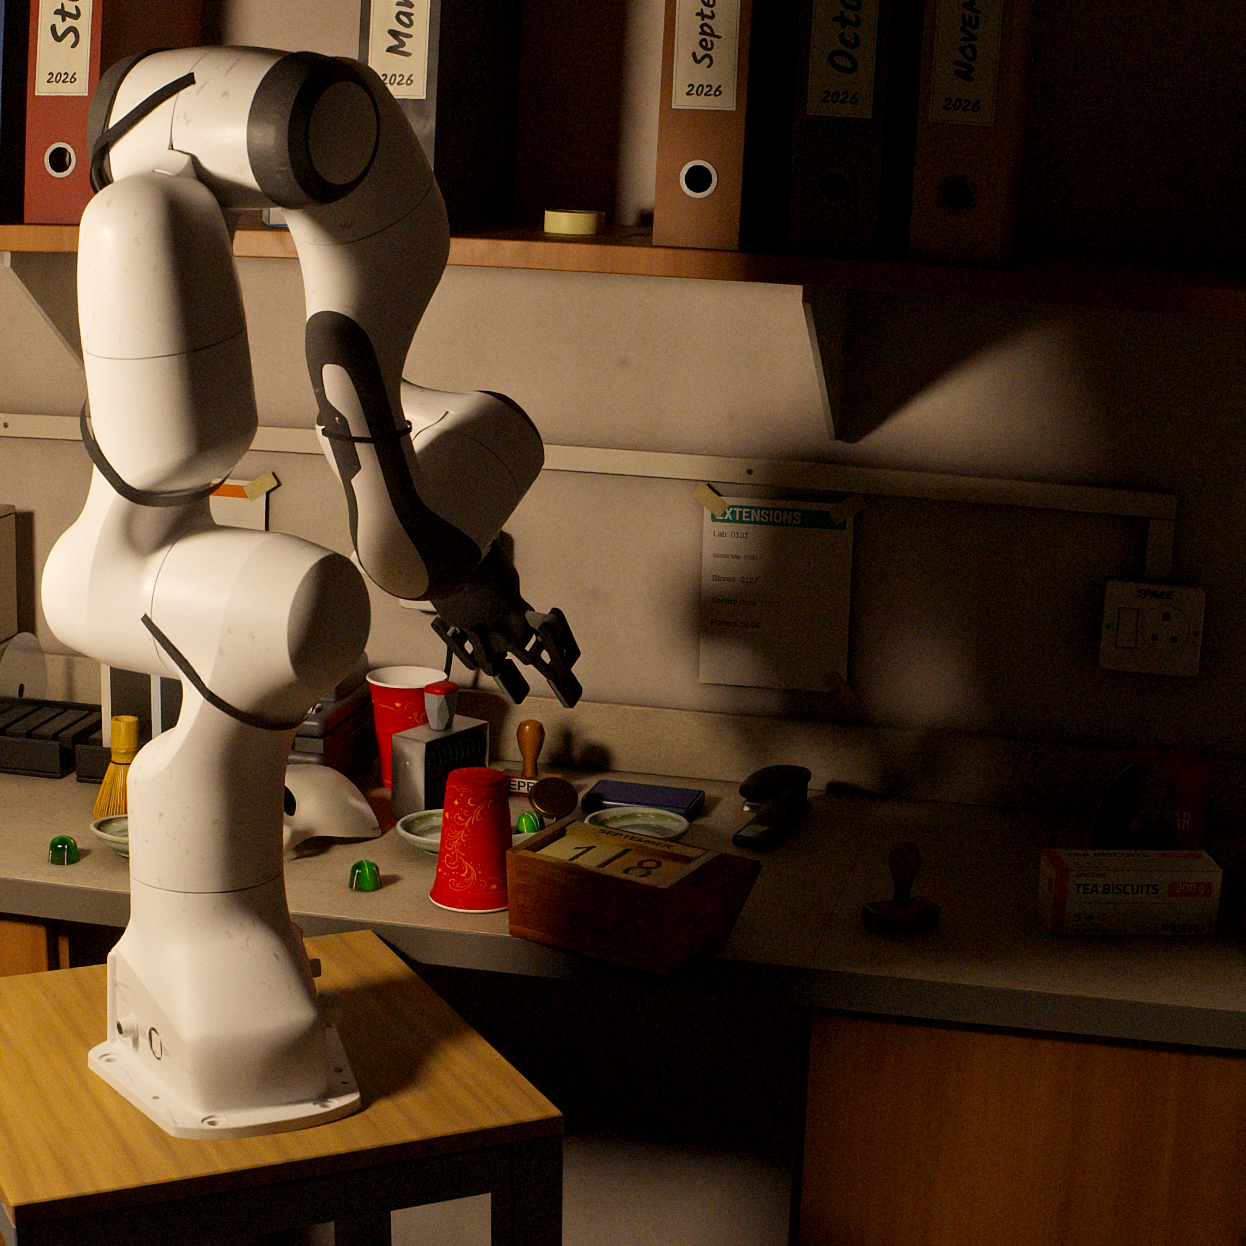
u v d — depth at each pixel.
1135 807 2.123
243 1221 1.517
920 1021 1.929
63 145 2.025
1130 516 2.277
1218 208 2.183
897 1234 1.986
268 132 1.423
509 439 1.793
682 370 2.291
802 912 2.032
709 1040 2.488
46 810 2.162
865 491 2.283
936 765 2.354
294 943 1.636
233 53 1.456
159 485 1.492
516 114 2.212
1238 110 2.154
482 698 2.394
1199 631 2.260
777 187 2.146
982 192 1.944
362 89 1.462
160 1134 1.540
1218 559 2.278
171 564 1.534
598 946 1.892
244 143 1.434
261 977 1.589
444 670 2.356
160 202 1.420
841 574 2.320
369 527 1.736
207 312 1.452
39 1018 1.707
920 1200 1.975
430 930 1.939
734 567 2.331
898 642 2.341
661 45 2.203
